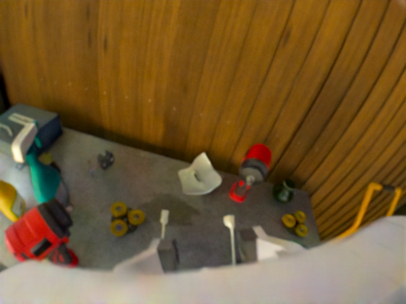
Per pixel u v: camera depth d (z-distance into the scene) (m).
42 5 0.392
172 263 0.090
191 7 0.433
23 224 0.191
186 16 0.451
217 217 0.556
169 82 0.602
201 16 0.452
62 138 0.611
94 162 0.580
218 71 0.558
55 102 0.677
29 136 0.272
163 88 0.616
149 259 0.083
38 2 0.378
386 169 0.721
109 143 0.668
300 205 0.674
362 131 0.621
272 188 0.670
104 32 0.485
